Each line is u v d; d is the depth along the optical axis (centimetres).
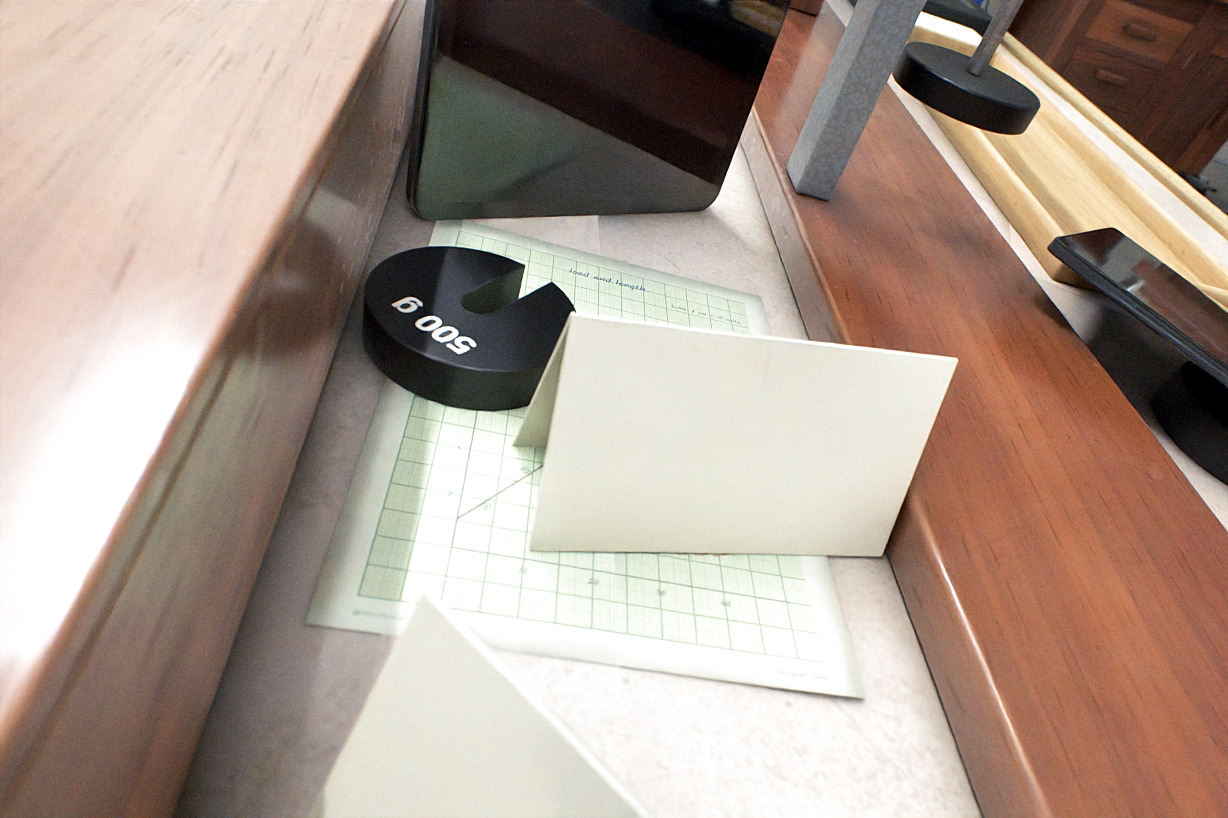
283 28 22.1
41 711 8.8
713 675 22.2
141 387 11.9
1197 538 30.3
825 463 25.1
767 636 23.7
